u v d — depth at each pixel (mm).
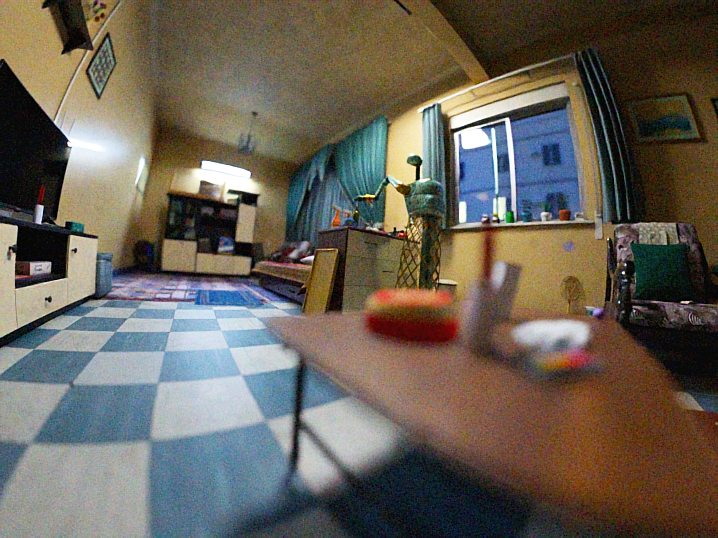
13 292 361
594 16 1046
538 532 204
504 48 1878
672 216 926
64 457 174
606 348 284
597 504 53
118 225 2448
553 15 1265
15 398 190
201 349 902
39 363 356
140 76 1798
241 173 4967
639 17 733
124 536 121
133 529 140
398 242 2094
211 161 4504
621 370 195
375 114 3624
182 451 344
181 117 3462
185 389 576
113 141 1725
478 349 317
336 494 330
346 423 570
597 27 1090
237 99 3199
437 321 362
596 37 1133
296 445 407
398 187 1820
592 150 1388
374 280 1916
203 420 466
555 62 1511
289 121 3982
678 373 572
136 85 1797
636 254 913
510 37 1724
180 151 4015
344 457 437
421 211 1761
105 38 805
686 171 802
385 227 3293
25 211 521
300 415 415
